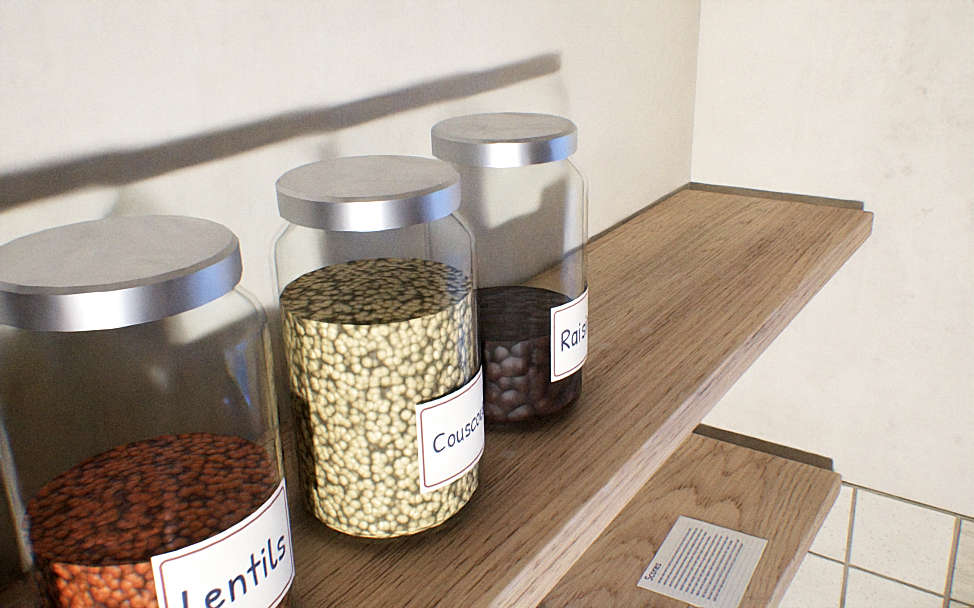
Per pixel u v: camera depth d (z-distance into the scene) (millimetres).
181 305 306
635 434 538
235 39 496
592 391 589
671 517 976
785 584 895
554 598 863
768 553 919
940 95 917
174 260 313
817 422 1091
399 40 606
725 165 1054
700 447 1106
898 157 954
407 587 417
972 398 990
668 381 600
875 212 982
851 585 1125
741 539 939
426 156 651
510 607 417
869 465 1073
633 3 878
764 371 1107
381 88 599
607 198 906
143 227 350
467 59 672
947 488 1034
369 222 387
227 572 336
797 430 1108
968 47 893
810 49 967
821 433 1092
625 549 928
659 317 699
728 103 1030
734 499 1005
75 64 425
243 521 337
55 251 325
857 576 1117
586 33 813
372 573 427
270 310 551
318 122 557
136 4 445
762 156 1028
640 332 674
